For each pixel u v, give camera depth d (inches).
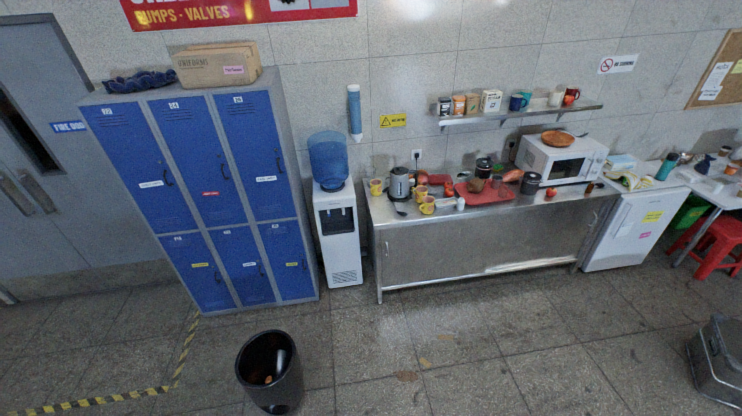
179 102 62.11
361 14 73.66
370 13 73.81
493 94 83.00
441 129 94.07
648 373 81.68
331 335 94.46
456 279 100.84
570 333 91.49
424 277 98.26
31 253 99.01
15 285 105.38
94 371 88.89
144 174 69.81
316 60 78.07
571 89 87.13
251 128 67.24
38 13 65.11
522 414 75.52
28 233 94.74
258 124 66.96
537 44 83.63
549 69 88.17
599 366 83.65
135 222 97.90
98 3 65.57
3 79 71.07
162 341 95.43
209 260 87.23
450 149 98.79
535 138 93.25
